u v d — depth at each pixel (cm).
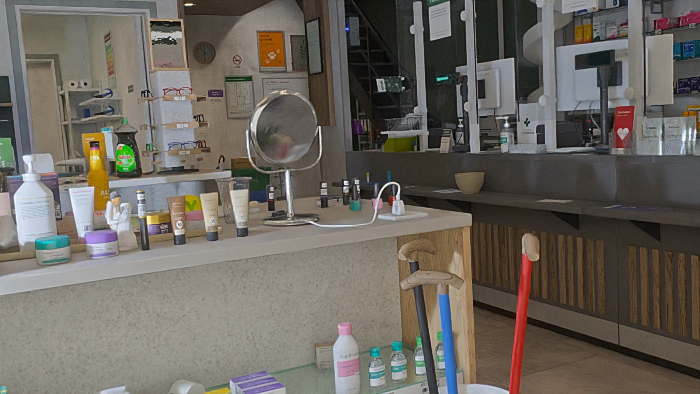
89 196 153.5
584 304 333.7
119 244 147.3
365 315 197.3
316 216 173.5
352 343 164.8
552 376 304.6
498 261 385.0
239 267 178.8
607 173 314.3
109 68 766.8
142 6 553.1
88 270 130.9
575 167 330.5
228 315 178.2
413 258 162.8
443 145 426.1
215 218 152.6
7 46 512.1
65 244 137.0
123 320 166.1
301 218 170.4
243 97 977.3
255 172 947.6
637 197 301.5
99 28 797.1
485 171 389.0
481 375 310.3
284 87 1004.5
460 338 178.1
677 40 542.8
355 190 188.1
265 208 209.6
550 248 348.7
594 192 322.0
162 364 171.1
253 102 984.6
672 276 289.6
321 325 191.0
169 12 564.3
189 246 147.5
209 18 948.3
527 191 360.9
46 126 873.6
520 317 152.9
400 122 436.4
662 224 291.9
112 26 729.0
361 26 959.9
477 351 342.1
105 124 826.8
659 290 295.5
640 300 305.7
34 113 866.4
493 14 740.7
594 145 354.6
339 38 618.6
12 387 155.9
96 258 139.1
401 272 200.3
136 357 168.1
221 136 966.5
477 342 355.6
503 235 379.0
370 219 172.3
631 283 307.3
